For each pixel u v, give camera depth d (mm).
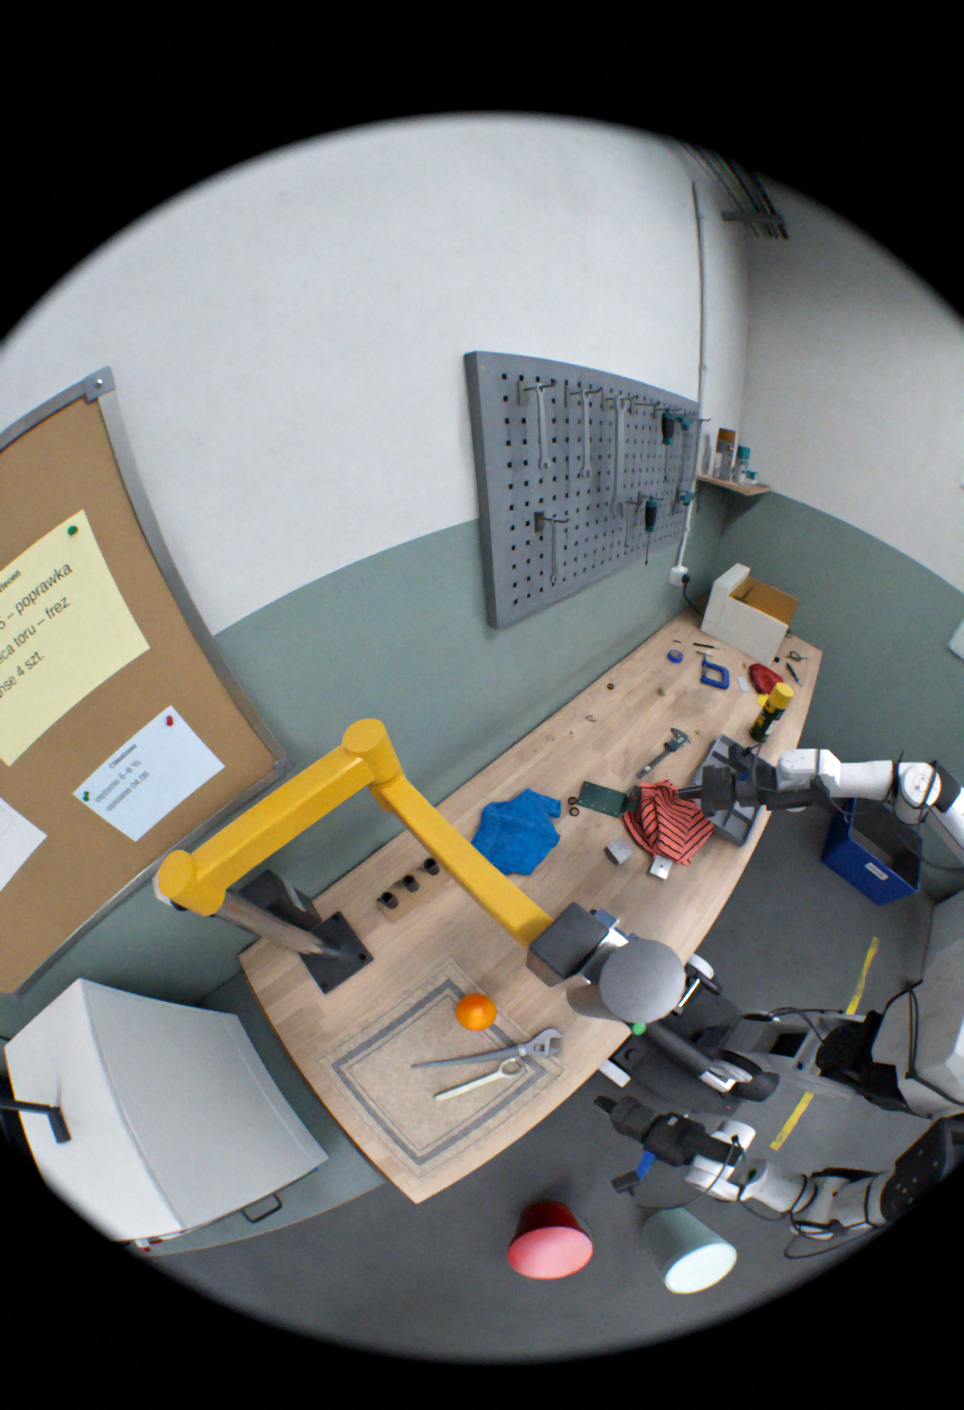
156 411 160
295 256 113
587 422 470
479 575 612
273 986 598
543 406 404
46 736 216
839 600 1110
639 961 215
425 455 409
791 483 985
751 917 1347
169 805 392
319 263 135
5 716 162
